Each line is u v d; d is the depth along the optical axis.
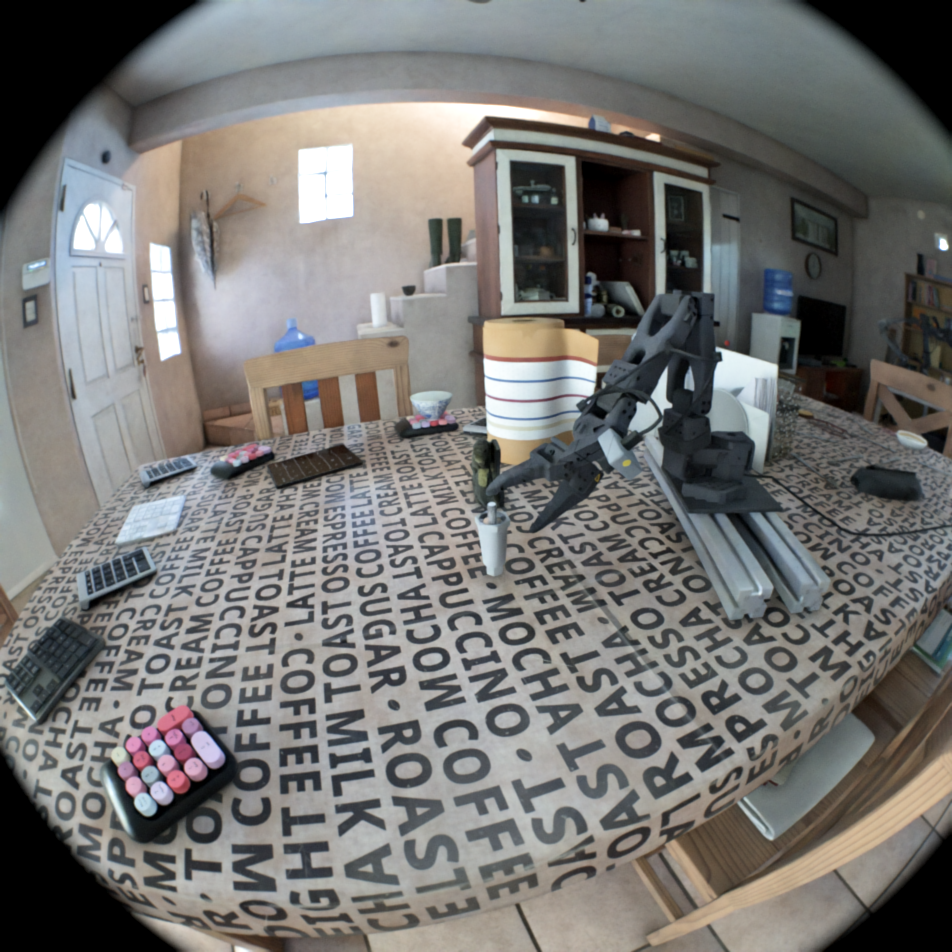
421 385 2.646
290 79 1.447
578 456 0.430
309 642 0.384
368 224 2.780
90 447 1.341
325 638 0.391
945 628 0.620
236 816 0.209
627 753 0.273
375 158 2.574
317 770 0.259
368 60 1.533
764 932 0.434
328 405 1.051
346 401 2.530
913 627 0.337
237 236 2.476
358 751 0.279
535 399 0.709
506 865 0.199
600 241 2.578
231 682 0.327
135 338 1.793
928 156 1.347
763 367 0.700
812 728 0.273
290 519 0.606
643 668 0.349
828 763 0.452
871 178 2.396
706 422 0.496
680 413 0.503
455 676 0.353
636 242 2.434
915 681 0.546
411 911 0.178
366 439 0.913
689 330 0.428
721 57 1.389
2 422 0.816
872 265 3.232
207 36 0.835
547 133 1.855
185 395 2.574
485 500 0.612
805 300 3.165
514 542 0.542
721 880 0.352
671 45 1.398
